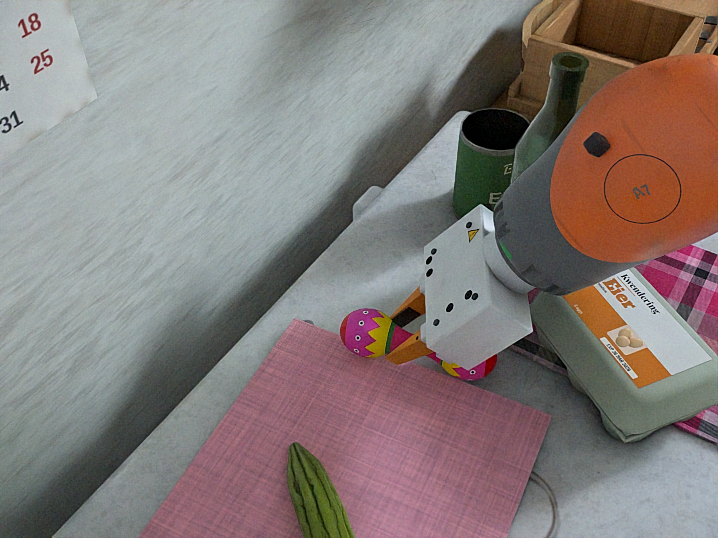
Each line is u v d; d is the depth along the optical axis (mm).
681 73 492
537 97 1050
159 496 639
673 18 1054
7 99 544
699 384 626
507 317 606
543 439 672
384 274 809
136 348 793
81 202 648
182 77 694
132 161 681
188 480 644
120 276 728
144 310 779
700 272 800
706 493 636
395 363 715
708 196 497
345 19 889
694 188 496
